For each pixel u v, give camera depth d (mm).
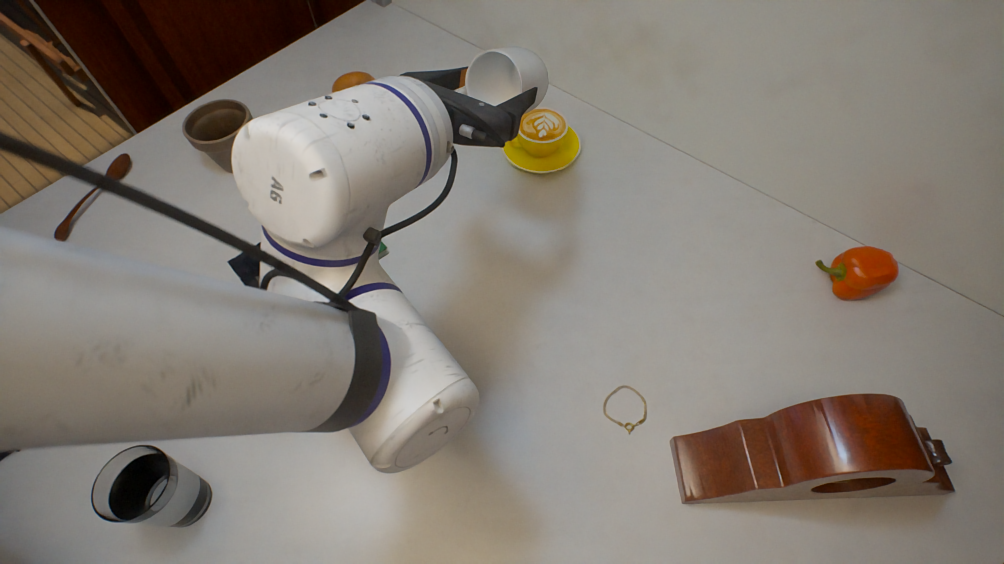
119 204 940
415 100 445
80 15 1322
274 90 1103
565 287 839
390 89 437
